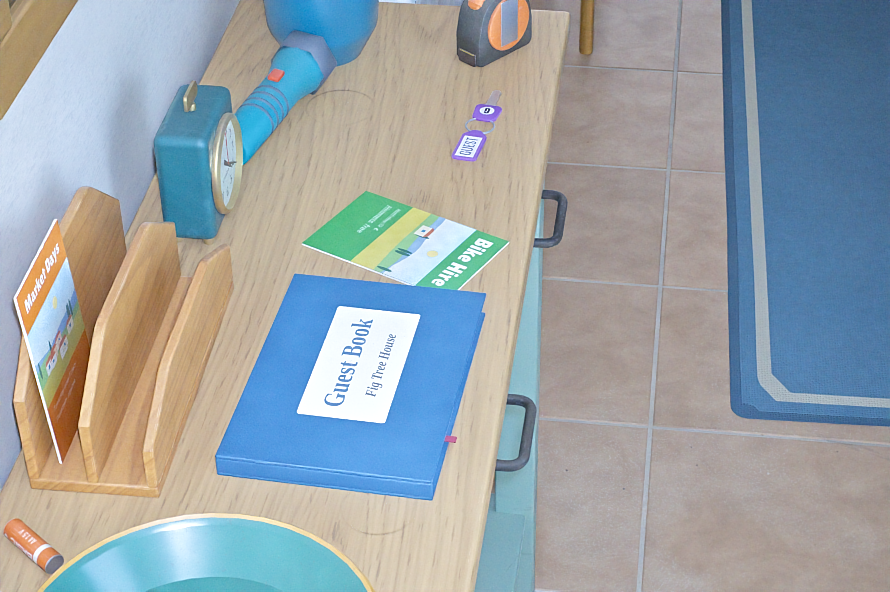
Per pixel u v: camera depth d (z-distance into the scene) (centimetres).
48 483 122.7
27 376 119.1
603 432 252.2
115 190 148.4
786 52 337.1
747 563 231.6
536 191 152.3
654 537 235.5
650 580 229.3
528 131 159.8
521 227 147.9
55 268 122.5
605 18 349.4
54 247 122.3
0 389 125.4
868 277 280.1
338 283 138.9
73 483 122.5
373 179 153.9
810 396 257.5
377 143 158.5
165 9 159.1
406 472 121.6
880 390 258.4
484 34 166.9
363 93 165.4
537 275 189.5
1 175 122.7
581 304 276.1
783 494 241.8
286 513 121.2
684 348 267.1
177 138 140.3
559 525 237.5
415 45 172.6
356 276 142.7
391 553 118.1
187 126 141.5
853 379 260.3
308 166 155.6
